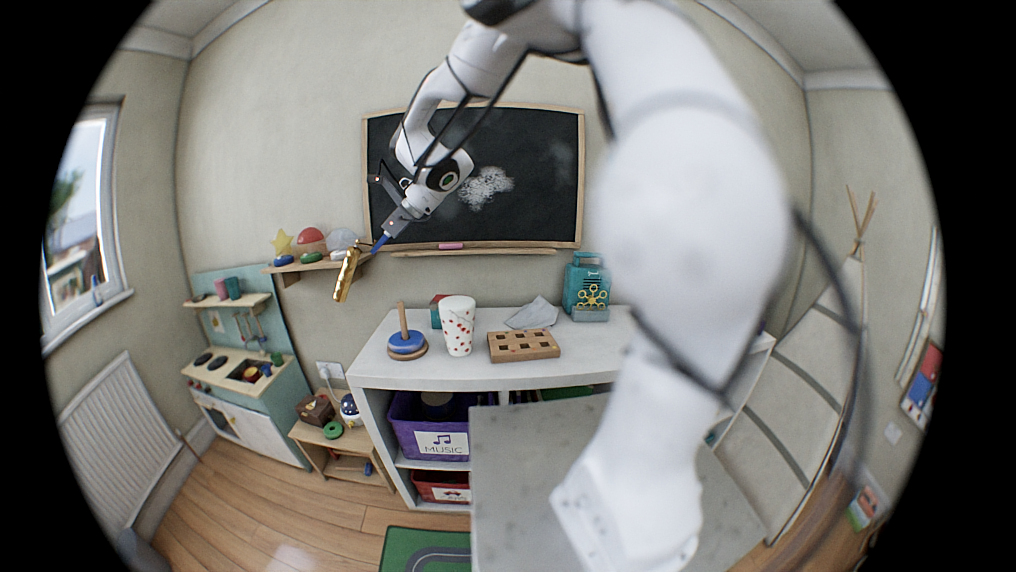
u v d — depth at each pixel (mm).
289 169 695
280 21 387
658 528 145
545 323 768
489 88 320
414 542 681
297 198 742
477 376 556
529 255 873
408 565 582
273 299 850
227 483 623
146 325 474
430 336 719
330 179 732
